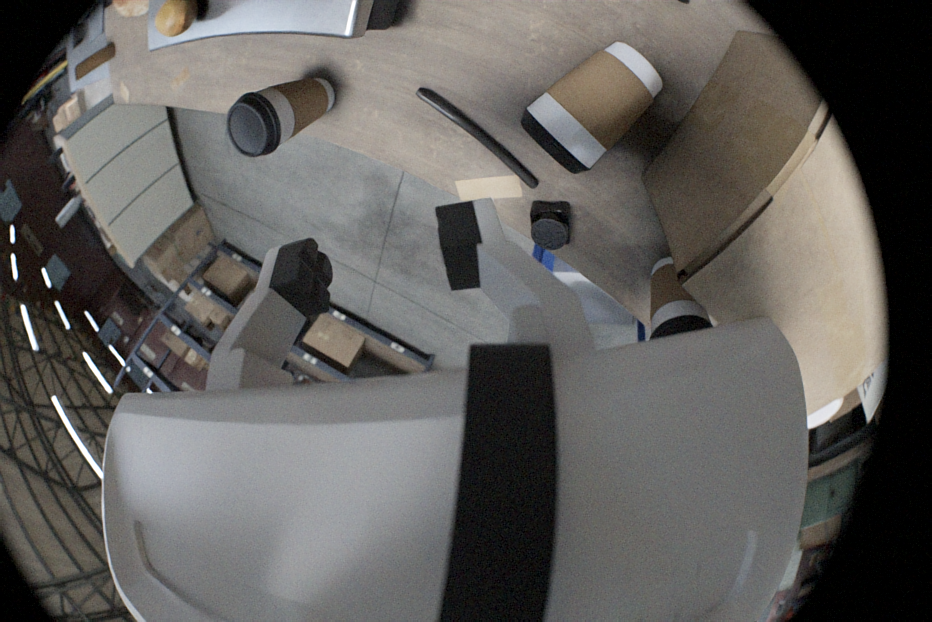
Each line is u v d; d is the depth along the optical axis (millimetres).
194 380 12250
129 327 11734
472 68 165
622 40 90
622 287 276
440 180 276
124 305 12022
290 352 2212
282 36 163
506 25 122
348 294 2293
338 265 2016
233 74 208
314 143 1197
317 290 78
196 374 12406
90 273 10127
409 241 1551
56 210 5222
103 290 11634
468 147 232
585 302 966
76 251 8188
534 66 145
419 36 151
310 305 79
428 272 1699
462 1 113
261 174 1500
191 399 50
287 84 173
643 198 189
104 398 7876
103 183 883
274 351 76
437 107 198
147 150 1110
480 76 169
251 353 64
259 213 1854
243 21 98
